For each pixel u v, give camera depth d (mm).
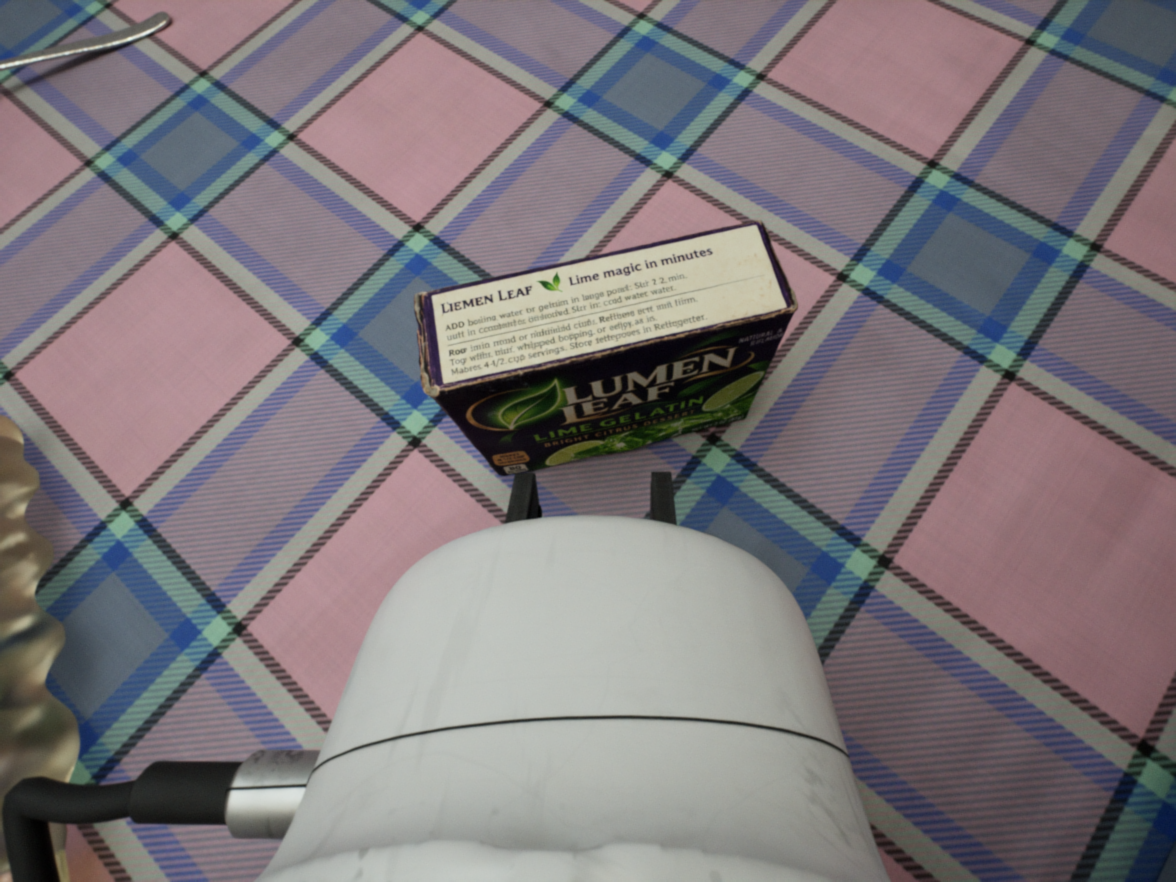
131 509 211
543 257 235
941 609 182
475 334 143
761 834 61
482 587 86
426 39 280
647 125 254
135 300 241
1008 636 178
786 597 96
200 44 290
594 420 173
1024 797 165
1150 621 177
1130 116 239
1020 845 161
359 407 218
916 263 223
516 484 125
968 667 176
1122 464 193
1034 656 176
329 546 201
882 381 208
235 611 196
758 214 235
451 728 70
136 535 207
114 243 251
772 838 61
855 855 65
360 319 231
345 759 74
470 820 60
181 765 89
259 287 239
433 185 251
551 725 68
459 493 205
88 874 173
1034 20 260
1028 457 196
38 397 229
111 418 223
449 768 66
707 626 81
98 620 198
